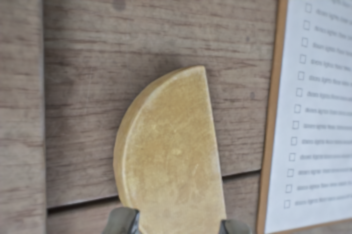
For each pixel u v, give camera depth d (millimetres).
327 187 280
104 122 178
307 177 265
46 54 159
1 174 139
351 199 301
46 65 159
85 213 178
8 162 140
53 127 164
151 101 162
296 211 263
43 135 147
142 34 183
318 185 273
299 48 243
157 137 165
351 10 269
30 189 146
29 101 142
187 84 170
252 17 222
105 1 170
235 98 222
